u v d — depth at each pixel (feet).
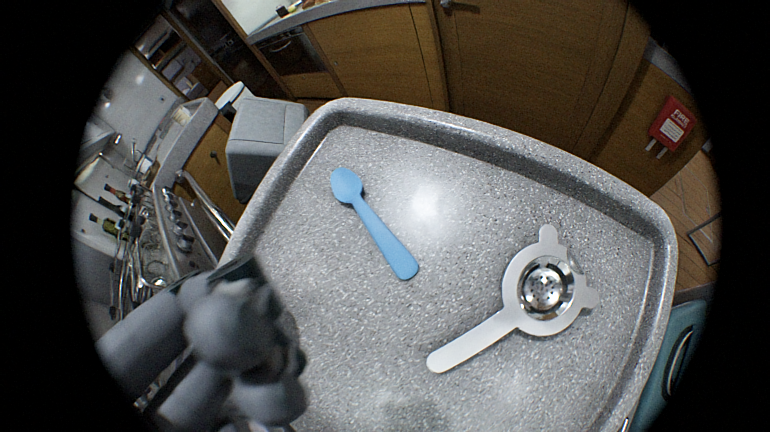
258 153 1.989
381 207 0.788
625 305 0.442
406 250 0.693
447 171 0.771
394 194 0.792
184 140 2.017
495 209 0.682
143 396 0.380
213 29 3.451
